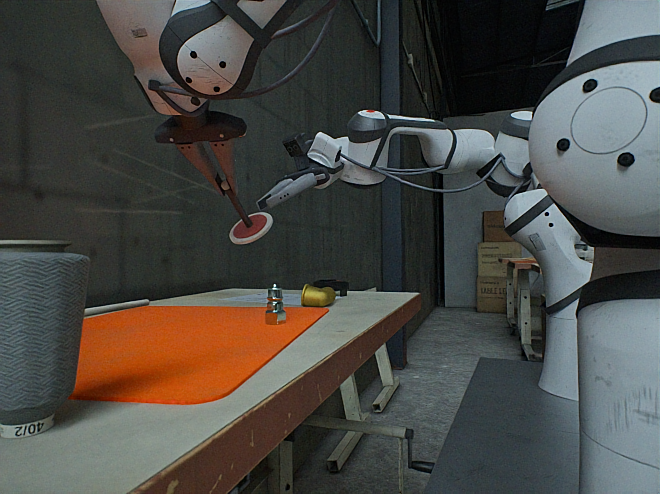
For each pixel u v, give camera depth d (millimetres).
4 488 195
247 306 821
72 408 293
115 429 257
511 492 470
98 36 856
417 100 5067
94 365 392
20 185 708
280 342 478
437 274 6476
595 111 209
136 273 937
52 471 209
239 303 870
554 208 774
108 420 271
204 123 631
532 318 3349
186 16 426
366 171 986
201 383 333
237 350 442
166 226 1027
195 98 576
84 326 602
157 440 241
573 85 223
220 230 1236
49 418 258
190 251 1109
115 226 886
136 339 506
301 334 539
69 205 789
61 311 248
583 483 301
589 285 318
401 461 953
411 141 4598
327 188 2093
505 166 1044
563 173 227
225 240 1260
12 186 696
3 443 241
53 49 767
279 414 321
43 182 744
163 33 440
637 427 258
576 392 751
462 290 6405
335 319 653
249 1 417
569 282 769
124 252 907
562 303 773
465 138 1062
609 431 274
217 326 587
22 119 713
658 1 230
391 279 3169
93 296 834
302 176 904
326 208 2075
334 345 474
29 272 234
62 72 782
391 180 3174
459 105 12606
